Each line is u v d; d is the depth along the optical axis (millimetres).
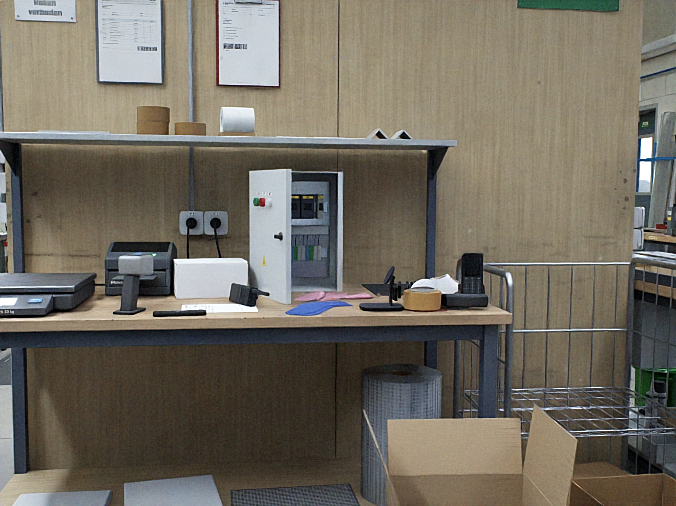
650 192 7908
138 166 2670
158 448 2765
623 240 2927
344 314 2050
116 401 2730
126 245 2508
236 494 2451
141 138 2382
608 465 2861
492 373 2125
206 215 2669
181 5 2641
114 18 2603
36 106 2609
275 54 2683
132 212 2680
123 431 2743
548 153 2858
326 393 2828
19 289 2028
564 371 2942
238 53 2666
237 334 2031
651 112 7893
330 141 2459
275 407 2807
